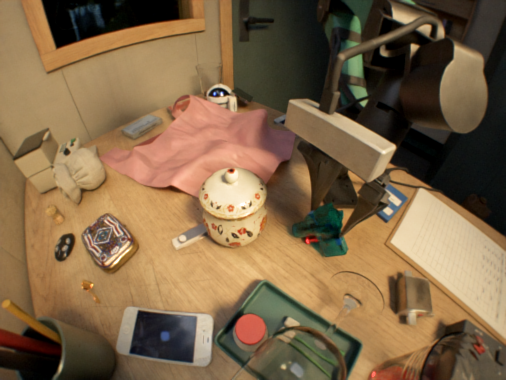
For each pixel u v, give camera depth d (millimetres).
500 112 770
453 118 112
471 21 819
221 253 297
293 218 346
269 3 746
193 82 733
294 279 272
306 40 1071
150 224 327
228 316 235
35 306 202
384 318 228
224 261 289
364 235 322
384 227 334
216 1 590
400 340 205
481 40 839
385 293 252
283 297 247
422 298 216
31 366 91
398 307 229
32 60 310
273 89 1110
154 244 301
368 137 125
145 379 173
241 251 301
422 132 1550
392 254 296
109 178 404
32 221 308
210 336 209
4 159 319
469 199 1069
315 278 273
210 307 242
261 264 287
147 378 174
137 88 585
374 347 203
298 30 976
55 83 386
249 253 299
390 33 114
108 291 241
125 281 255
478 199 1014
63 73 390
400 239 310
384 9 149
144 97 621
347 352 200
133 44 494
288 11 846
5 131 329
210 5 586
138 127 527
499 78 691
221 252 298
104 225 287
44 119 406
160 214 342
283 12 830
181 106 619
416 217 344
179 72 666
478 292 229
